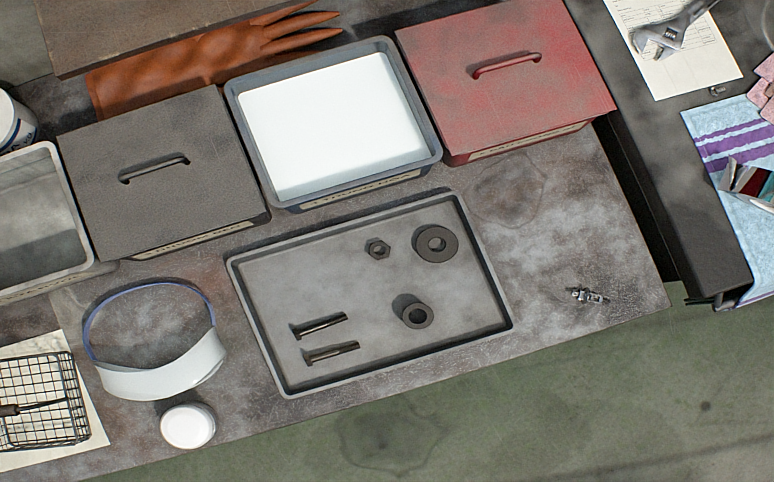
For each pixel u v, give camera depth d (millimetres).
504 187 1116
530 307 1102
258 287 1102
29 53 1046
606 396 1834
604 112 980
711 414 1831
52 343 1094
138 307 1100
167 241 965
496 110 979
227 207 968
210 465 1818
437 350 1081
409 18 1136
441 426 1828
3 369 1090
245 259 1096
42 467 1080
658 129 1073
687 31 1083
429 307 1068
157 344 1096
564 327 1100
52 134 1120
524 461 1821
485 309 1101
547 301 1103
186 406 1035
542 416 1830
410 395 1833
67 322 1098
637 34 1068
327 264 1105
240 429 1087
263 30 1081
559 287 1105
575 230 1111
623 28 1083
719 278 1056
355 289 1102
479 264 1105
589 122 1055
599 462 1821
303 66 999
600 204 1114
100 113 1101
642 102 1076
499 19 989
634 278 1106
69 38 845
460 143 975
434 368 1095
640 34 1068
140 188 970
